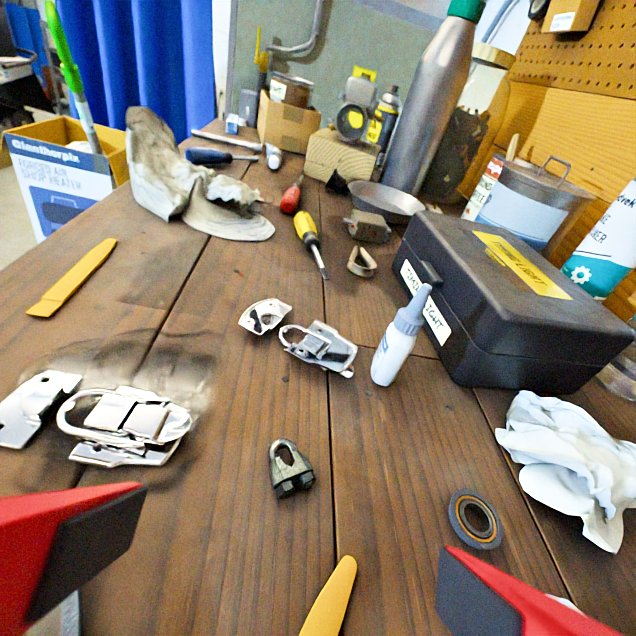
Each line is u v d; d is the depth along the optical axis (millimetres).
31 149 1276
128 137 422
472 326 288
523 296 289
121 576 151
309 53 1068
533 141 696
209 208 439
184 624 144
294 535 181
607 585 203
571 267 435
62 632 126
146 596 148
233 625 148
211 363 256
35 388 194
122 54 1544
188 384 235
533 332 266
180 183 438
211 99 1629
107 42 1446
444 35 537
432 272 346
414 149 623
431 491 221
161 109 1685
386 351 260
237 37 1040
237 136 802
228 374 252
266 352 280
